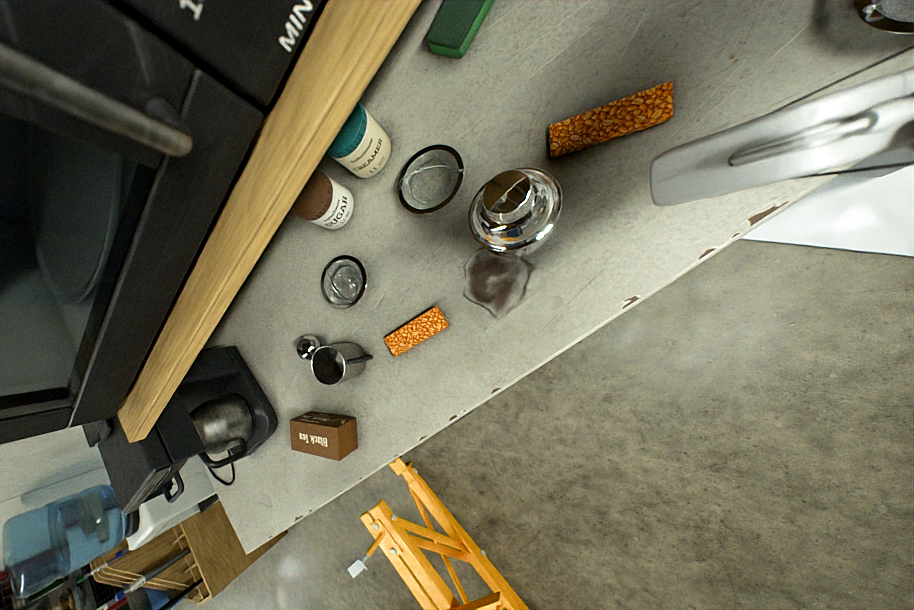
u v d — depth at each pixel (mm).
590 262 439
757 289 906
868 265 800
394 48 578
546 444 1237
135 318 252
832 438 851
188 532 1792
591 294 441
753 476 936
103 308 238
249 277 860
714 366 965
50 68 98
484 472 1380
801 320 866
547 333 474
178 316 285
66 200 296
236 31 146
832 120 148
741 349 931
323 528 1963
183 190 191
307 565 2071
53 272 336
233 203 229
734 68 353
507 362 509
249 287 864
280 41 158
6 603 2087
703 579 1013
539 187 307
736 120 355
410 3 157
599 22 415
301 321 762
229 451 973
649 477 1070
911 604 801
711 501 990
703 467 995
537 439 1253
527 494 1289
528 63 463
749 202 355
